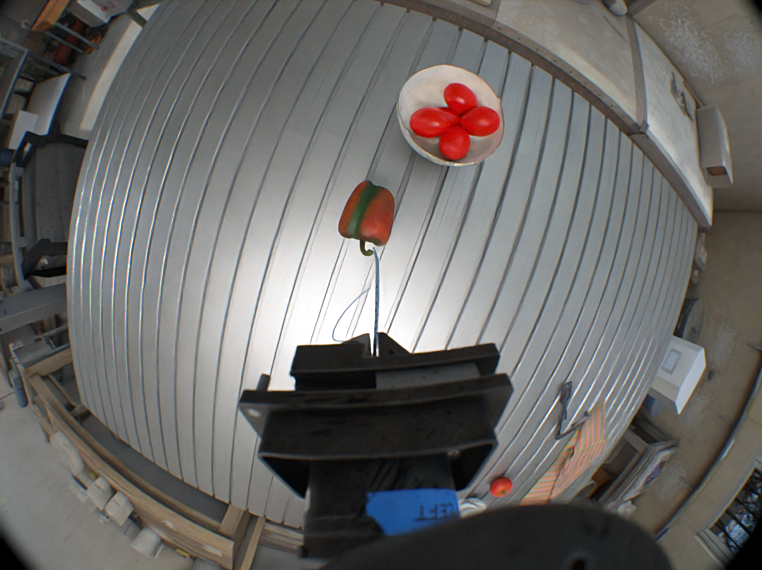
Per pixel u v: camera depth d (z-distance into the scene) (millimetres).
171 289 416
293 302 437
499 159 403
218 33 352
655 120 486
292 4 350
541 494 521
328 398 87
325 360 105
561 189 412
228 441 462
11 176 313
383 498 59
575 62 466
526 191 411
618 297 444
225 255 412
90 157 369
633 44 442
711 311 925
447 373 97
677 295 455
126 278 410
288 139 391
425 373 98
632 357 469
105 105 352
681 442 769
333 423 82
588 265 431
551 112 392
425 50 375
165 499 656
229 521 729
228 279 417
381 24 365
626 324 454
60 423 518
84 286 408
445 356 102
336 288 424
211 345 432
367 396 88
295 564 941
